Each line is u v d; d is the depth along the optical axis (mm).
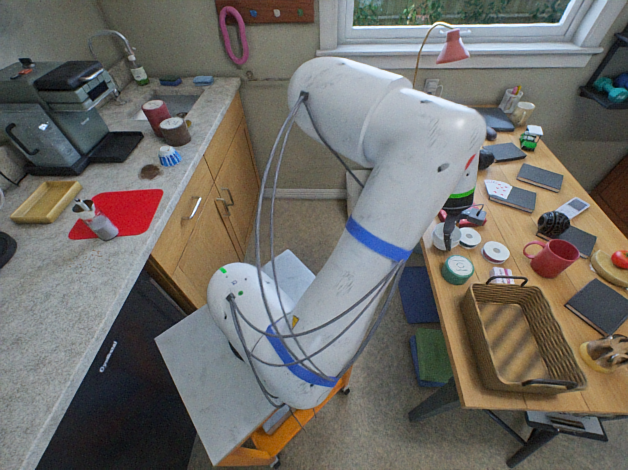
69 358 581
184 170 992
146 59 1488
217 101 1343
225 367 658
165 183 947
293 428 1058
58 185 932
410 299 1618
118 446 749
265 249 1889
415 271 1741
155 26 1372
